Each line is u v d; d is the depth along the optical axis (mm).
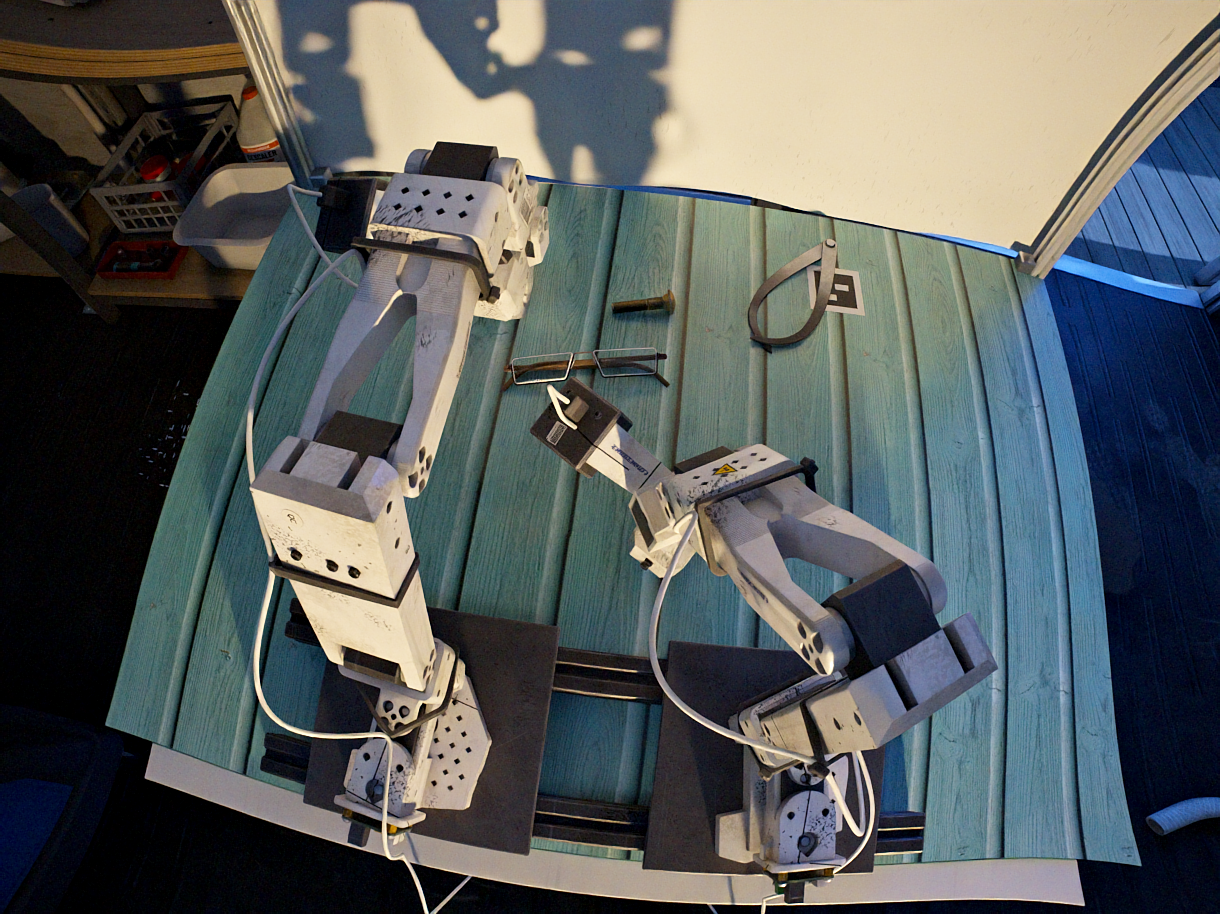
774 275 618
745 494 295
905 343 593
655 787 396
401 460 241
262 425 543
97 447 1436
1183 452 1496
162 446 1443
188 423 1473
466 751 390
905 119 531
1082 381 1587
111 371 1539
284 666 454
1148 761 1144
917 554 219
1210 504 1426
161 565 482
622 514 516
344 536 222
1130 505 1423
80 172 1664
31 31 772
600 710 452
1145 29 405
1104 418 1537
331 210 343
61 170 1821
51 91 1530
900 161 577
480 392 560
